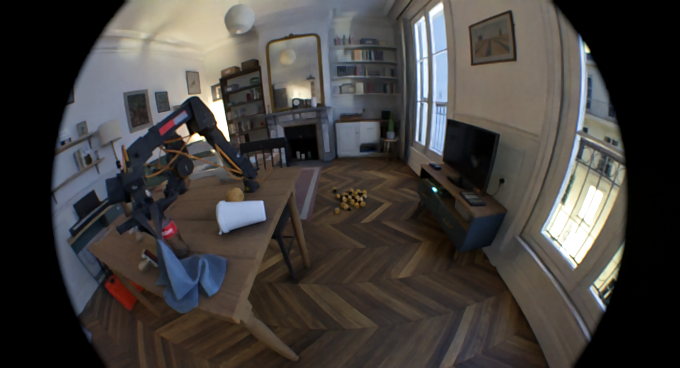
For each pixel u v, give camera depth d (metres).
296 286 1.098
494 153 0.793
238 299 0.280
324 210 1.907
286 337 0.776
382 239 1.461
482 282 0.921
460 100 1.317
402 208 1.843
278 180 0.786
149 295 0.804
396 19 1.942
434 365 0.558
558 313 0.329
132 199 0.214
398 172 2.723
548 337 0.321
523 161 0.738
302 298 1.015
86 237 0.556
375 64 2.871
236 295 0.288
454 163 1.323
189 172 0.459
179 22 1.056
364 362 0.646
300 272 1.205
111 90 0.724
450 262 1.144
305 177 2.735
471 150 1.044
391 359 0.641
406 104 2.732
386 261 1.248
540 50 0.332
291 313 0.917
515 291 0.728
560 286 0.382
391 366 0.607
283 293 1.045
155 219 0.238
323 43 2.405
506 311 0.668
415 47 1.934
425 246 1.332
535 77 0.460
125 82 0.915
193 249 0.395
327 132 3.115
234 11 1.073
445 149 1.475
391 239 1.451
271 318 0.878
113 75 0.659
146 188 0.252
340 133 3.166
